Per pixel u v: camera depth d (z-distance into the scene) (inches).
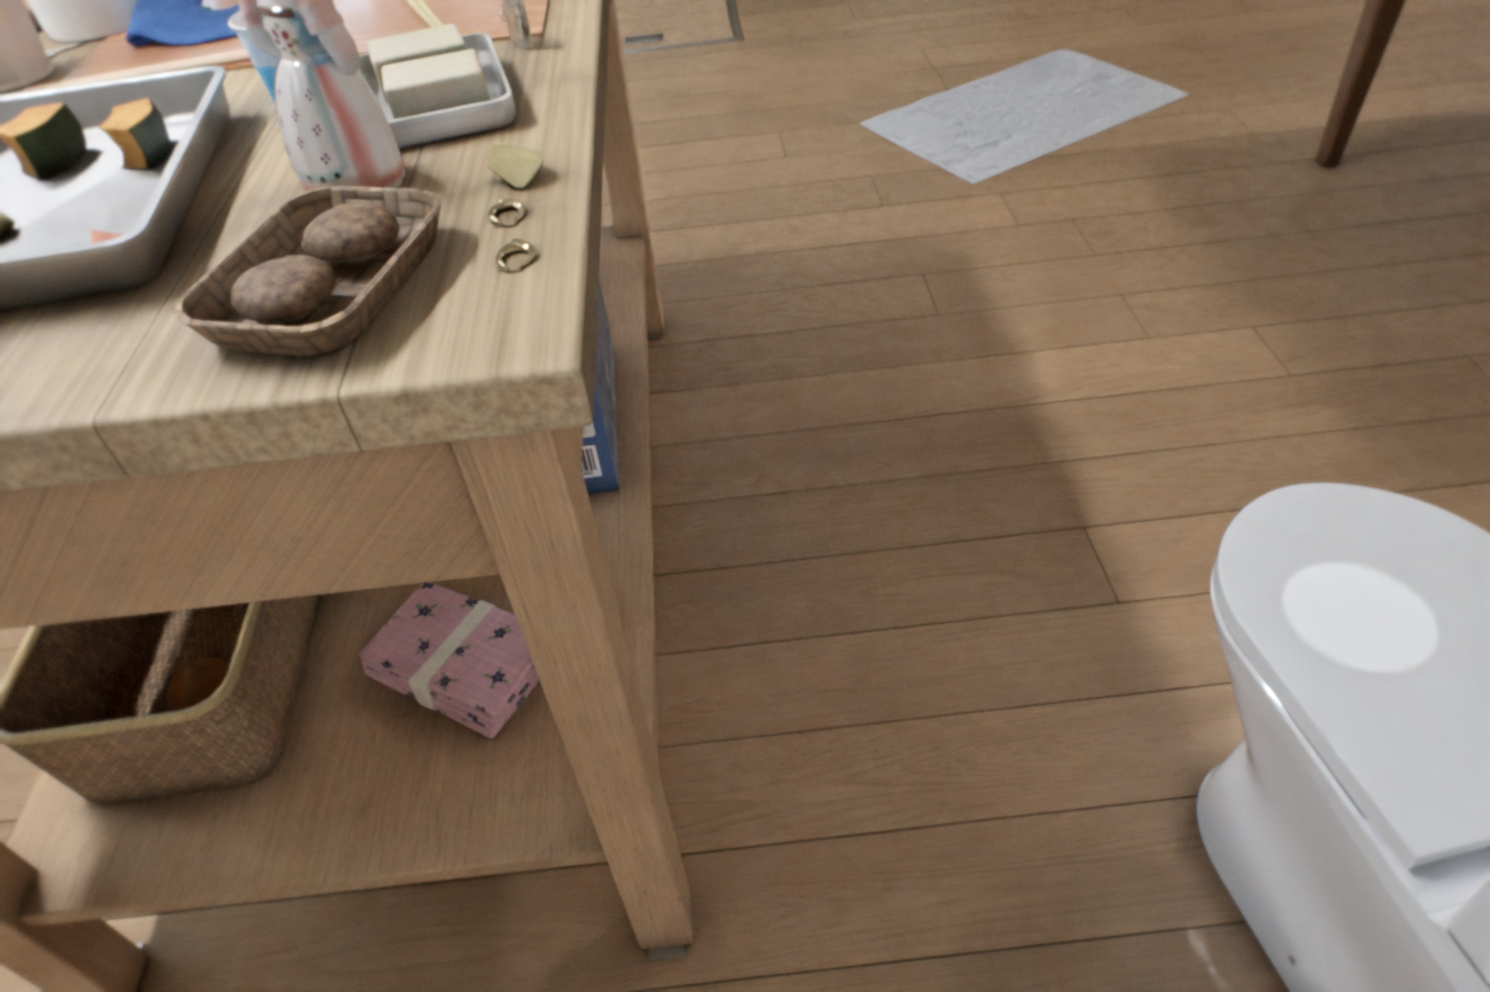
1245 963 42.43
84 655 43.86
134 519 24.47
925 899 45.45
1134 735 50.62
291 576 26.35
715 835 48.47
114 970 43.81
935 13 125.83
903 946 44.03
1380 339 72.02
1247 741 39.97
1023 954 43.39
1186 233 84.24
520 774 41.44
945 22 123.34
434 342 21.50
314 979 44.98
